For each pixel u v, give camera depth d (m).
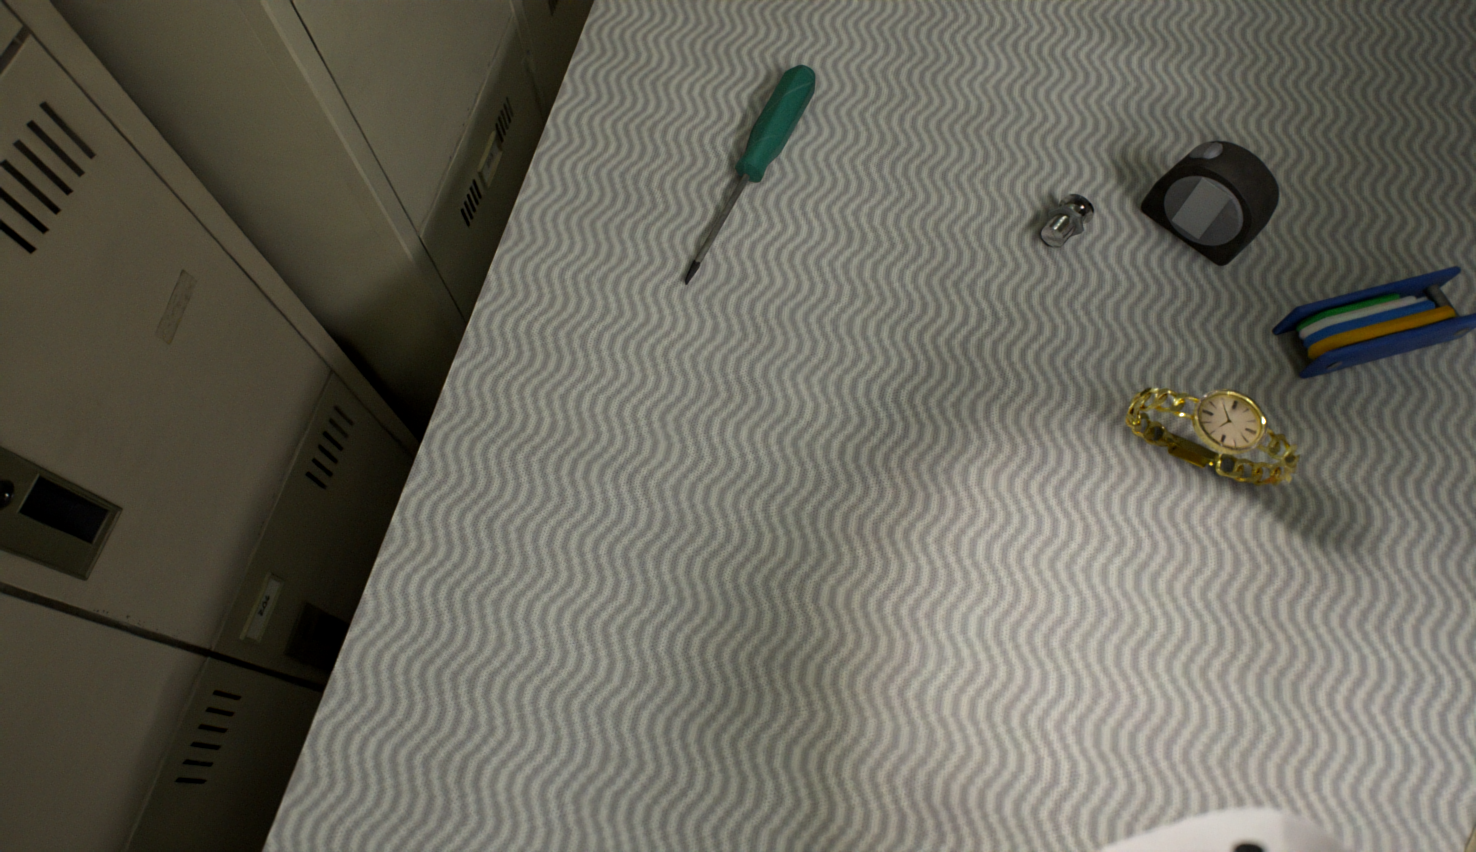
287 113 0.622
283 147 0.659
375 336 0.934
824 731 0.453
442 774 0.448
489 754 0.452
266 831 0.920
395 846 0.435
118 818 0.696
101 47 0.598
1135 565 0.486
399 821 0.439
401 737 0.456
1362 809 0.433
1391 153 0.599
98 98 0.561
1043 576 0.484
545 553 0.495
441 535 0.501
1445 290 0.554
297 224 0.757
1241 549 0.488
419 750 0.453
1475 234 0.571
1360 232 0.573
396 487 1.078
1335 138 0.606
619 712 0.459
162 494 0.681
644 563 0.492
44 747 0.611
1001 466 0.512
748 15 0.666
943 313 0.555
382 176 0.698
